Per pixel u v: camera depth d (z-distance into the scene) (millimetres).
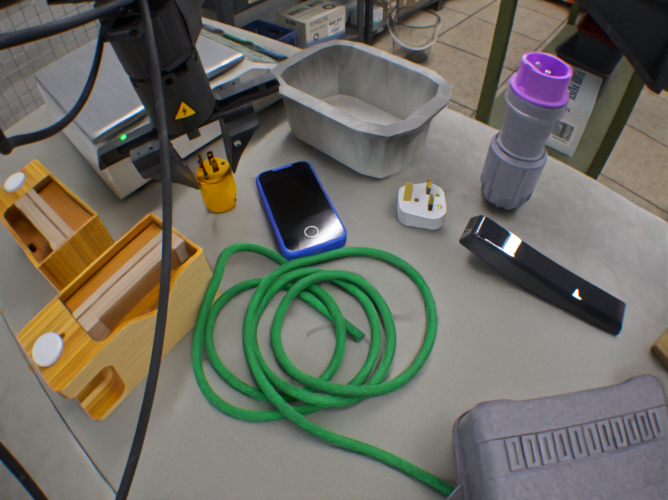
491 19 2882
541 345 344
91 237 362
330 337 358
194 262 326
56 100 440
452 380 331
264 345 355
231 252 373
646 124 2103
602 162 1396
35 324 289
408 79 478
